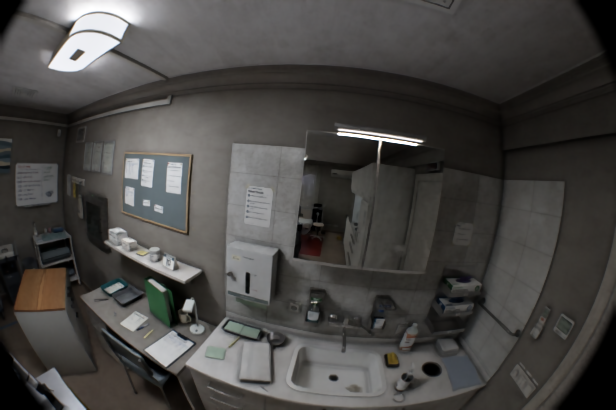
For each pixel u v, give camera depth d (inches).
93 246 62.16
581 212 10.85
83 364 24.21
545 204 21.10
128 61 31.52
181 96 49.36
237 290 43.47
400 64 33.35
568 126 13.07
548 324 11.65
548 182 20.49
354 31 26.62
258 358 34.83
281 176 45.35
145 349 32.13
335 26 26.15
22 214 36.22
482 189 37.71
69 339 23.58
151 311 47.18
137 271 56.13
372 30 25.35
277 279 46.77
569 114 12.13
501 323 23.87
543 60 11.73
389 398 24.77
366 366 39.01
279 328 47.30
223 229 48.74
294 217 45.34
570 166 14.10
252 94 45.91
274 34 29.89
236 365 32.99
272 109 45.31
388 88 40.03
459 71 28.41
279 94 44.88
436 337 40.45
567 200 14.92
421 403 21.55
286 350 40.40
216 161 48.16
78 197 63.34
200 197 49.40
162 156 50.64
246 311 48.79
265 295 42.38
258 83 44.98
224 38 30.73
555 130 17.00
